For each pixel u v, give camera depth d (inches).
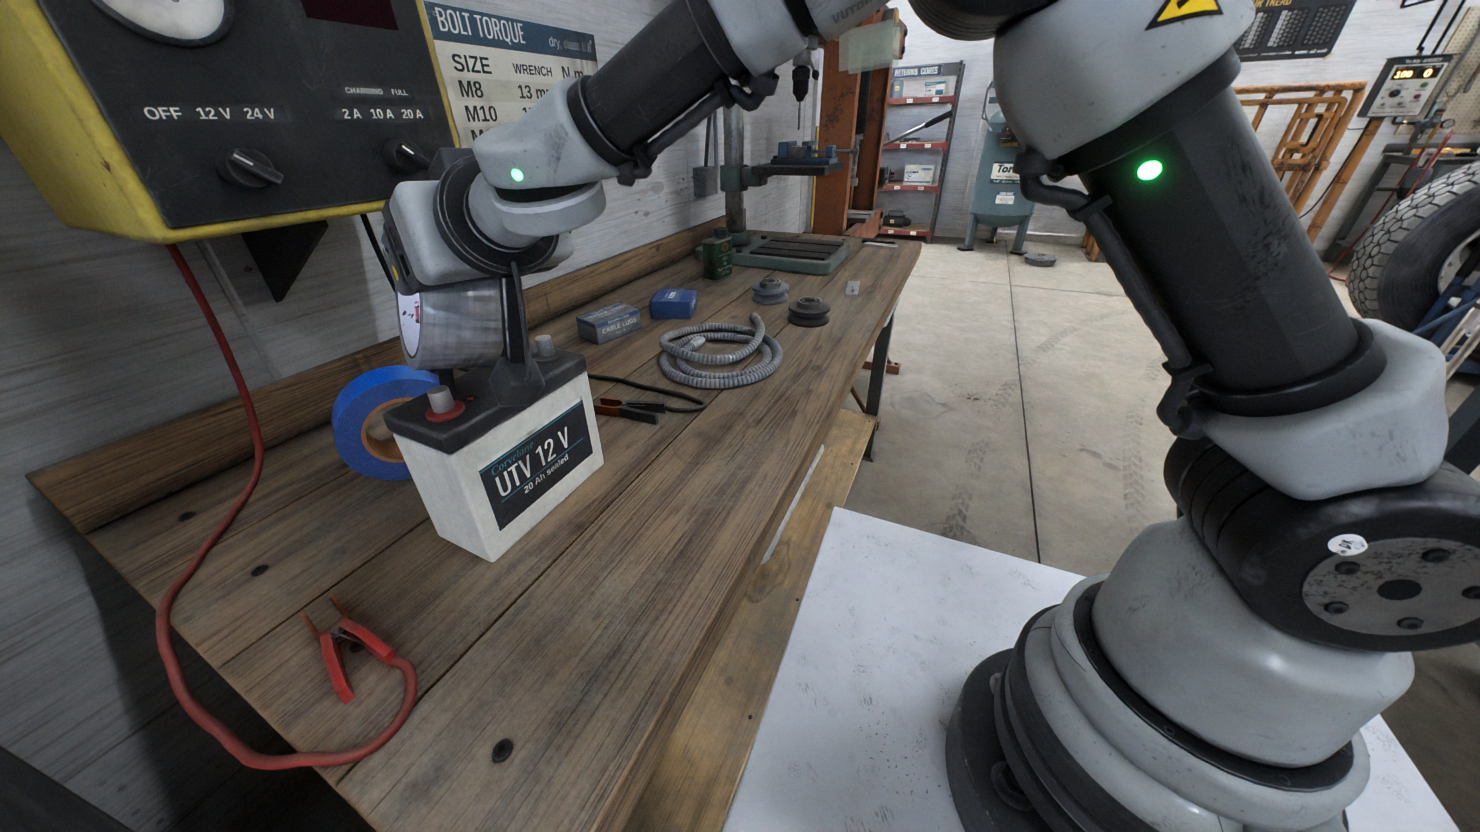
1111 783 9.17
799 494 25.93
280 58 16.30
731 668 41.02
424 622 16.23
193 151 14.93
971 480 74.22
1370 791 13.01
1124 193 6.04
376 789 12.11
